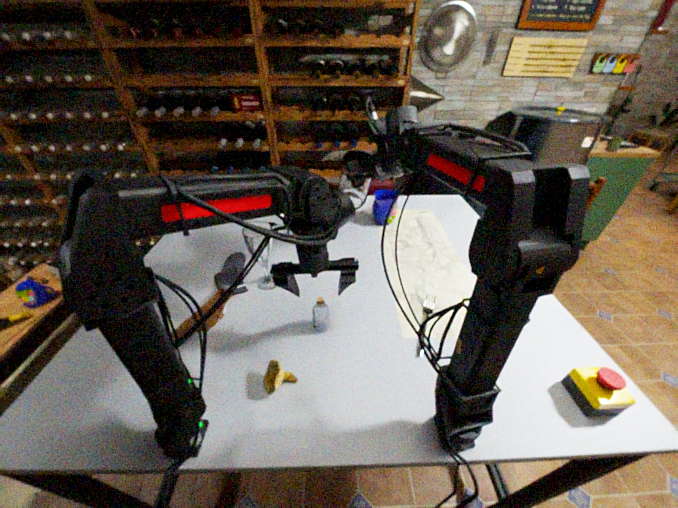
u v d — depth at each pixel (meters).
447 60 1.395
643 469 1.090
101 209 0.198
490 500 1.019
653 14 1.344
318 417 0.473
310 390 0.512
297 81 1.278
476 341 0.324
